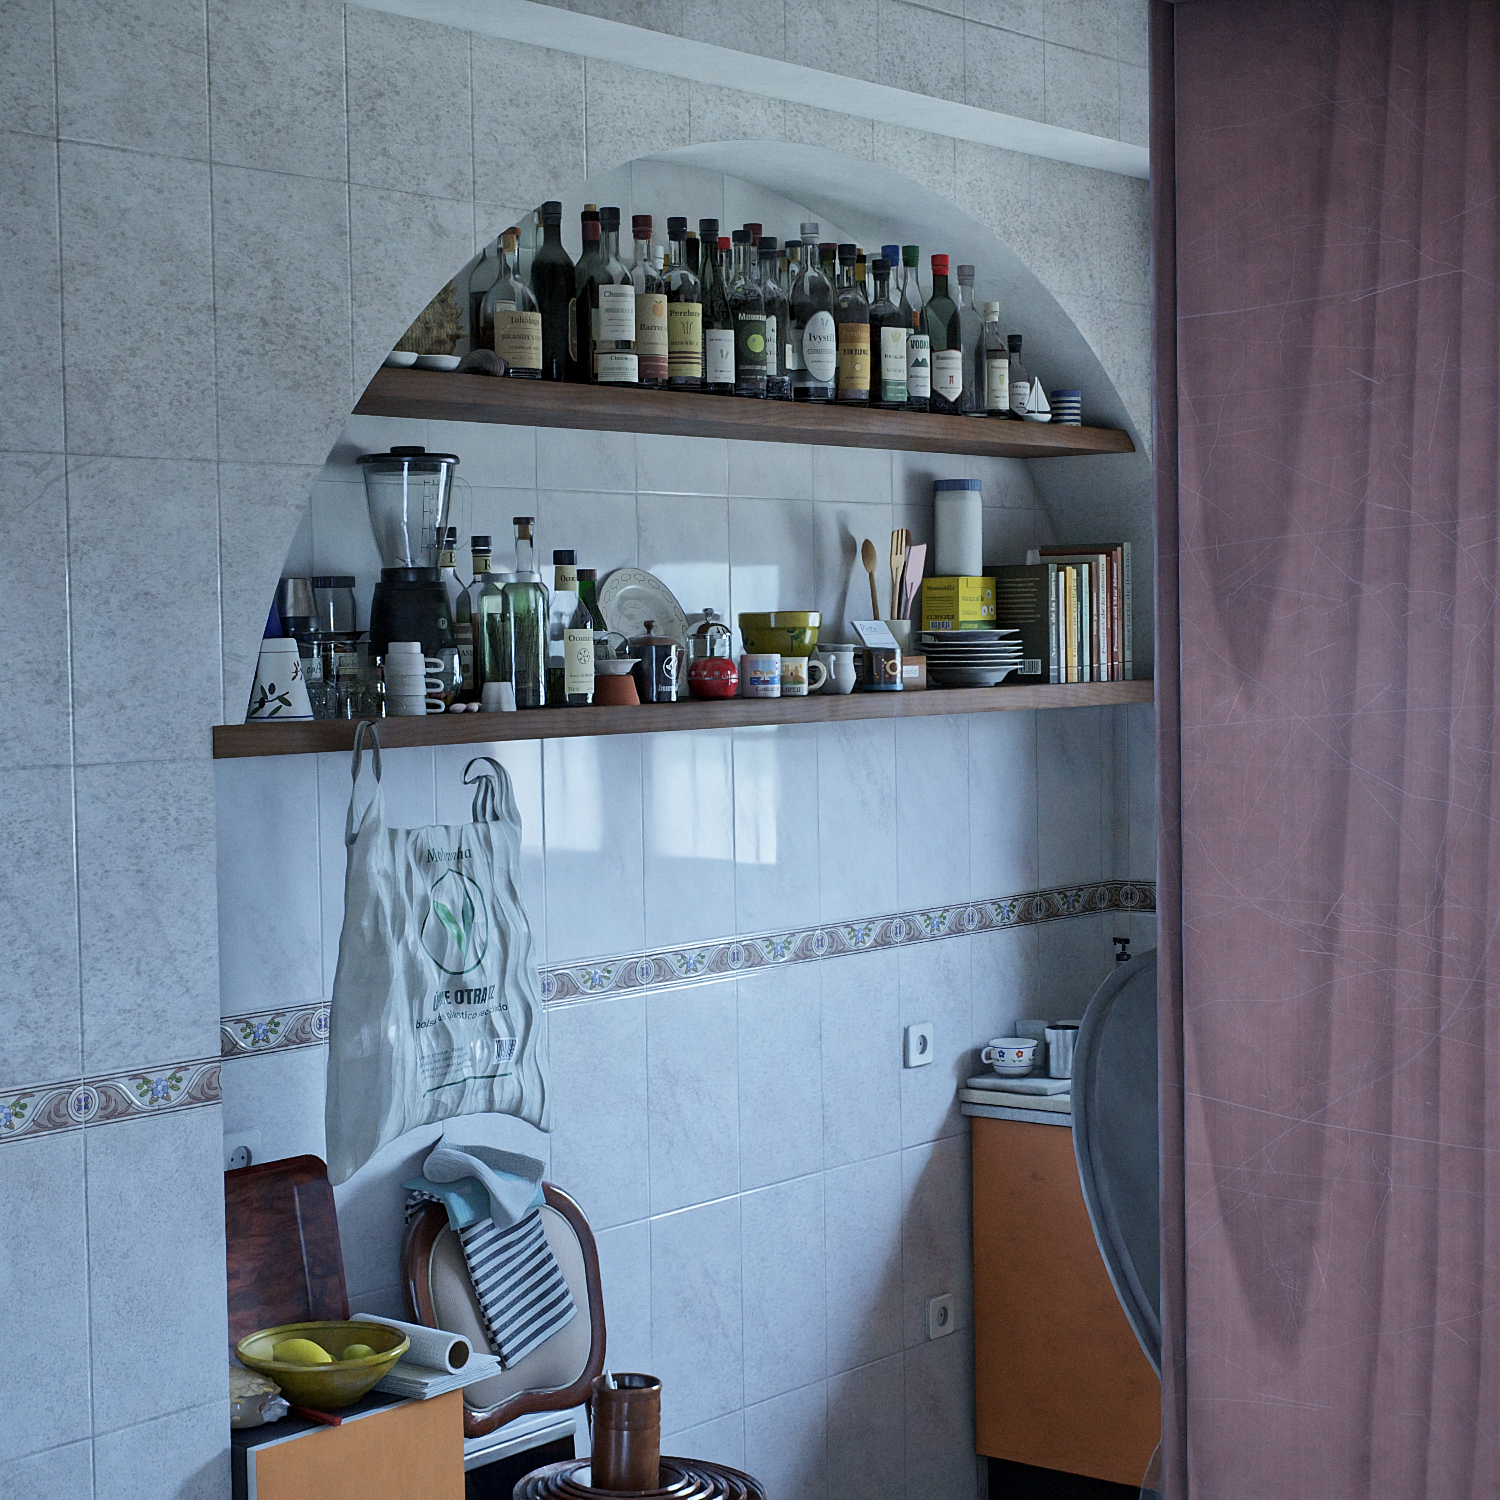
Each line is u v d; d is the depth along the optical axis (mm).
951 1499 5754
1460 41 765
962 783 5743
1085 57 5151
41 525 3595
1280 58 798
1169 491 834
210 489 3811
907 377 5170
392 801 4488
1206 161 814
